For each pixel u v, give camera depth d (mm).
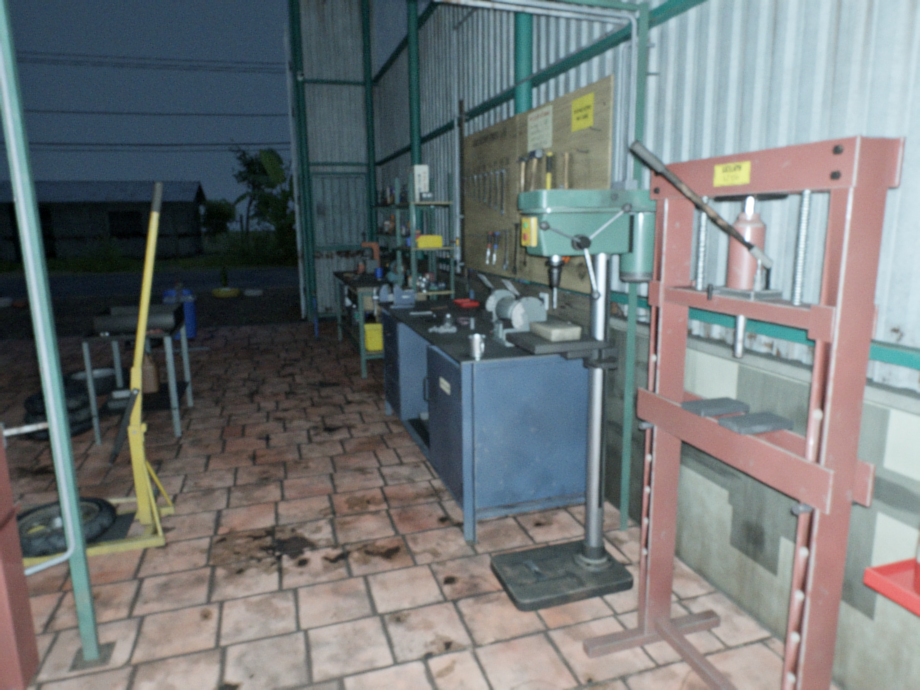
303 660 2024
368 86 8527
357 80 8609
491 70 4460
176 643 2116
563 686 1892
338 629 2174
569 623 2188
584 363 2332
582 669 1962
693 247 2481
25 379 5838
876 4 1686
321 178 8691
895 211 1680
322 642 2108
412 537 2801
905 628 1654
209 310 10358
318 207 8771
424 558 2624
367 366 6135
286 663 2011
